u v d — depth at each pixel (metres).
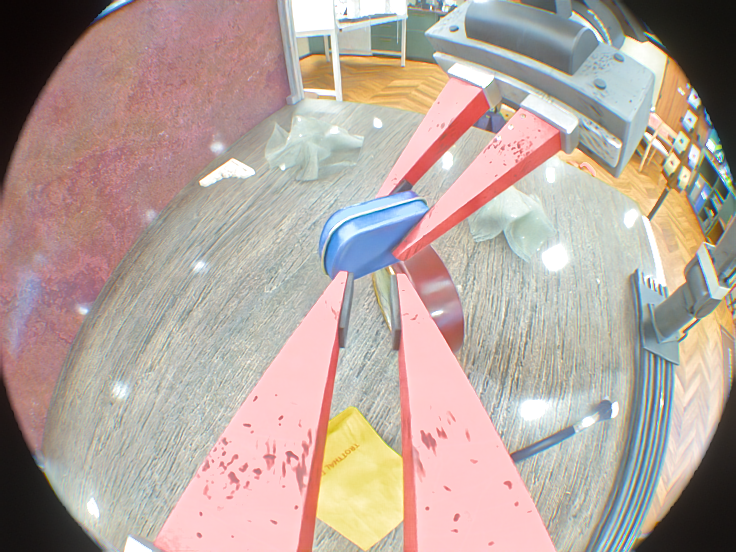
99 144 0.307
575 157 1.940
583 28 0.056
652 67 1.422
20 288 0.196
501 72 0.116
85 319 0.384
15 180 0.129
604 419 0.261
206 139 0.574
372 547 0.224
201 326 0.382
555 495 0.234
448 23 0.121
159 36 0.285
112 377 0.326
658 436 0.217
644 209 1.628
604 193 0.545
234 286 0.418
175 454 0.276
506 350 0.353
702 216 1.566
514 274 0.417
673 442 0.643
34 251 0.225
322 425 0.056
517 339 0.360
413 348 0.072
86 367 0.328
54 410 0.259
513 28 0.083
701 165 1.374
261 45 0.555
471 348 0.358
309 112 0.732
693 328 0.993
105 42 0.175
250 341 0.370
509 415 0.306
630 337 0.341
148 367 0.342
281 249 0.454
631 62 0.055
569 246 0.447
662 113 1.893
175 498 0.238
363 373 0.346
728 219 0.925
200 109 0.510
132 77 0.296
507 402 0.315
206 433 0.298
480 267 0.425
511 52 0.096
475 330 0.371
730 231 0.111
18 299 0.191
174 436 0.290
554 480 0.247
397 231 0.140
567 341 0.352
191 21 0.326
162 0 0.215
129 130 0.362
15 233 0.164
